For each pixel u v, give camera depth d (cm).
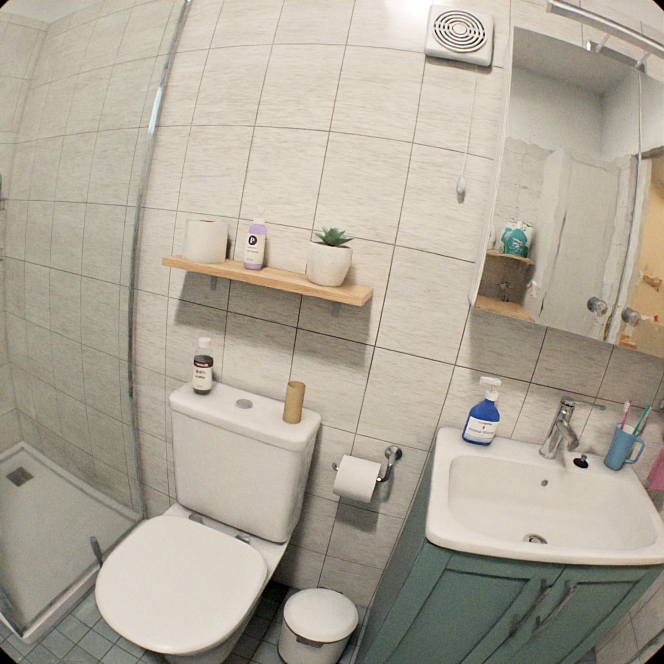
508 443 96.2
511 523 84.7
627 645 76.3
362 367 105.0
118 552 82.9
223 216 105.2
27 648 66.2
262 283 91.5
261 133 97.2
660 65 62.4
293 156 96.7
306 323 106.1
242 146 99.3
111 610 64.7
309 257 90.8
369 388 105.8
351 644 109.0
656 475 80.8
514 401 96.7
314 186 97.3
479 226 89.7
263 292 107.2
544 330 90.9
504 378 96.1
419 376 101.7
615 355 86.7
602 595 58.2
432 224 92.4
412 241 94.6
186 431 102.5
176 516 102.6
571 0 65.3
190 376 119.7
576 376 90.9
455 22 73.7
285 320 107.4
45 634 76.0
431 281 95.6
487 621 66.4
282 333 108.5
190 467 105.6
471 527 82.8
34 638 70.6
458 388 99.8
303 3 84.9
